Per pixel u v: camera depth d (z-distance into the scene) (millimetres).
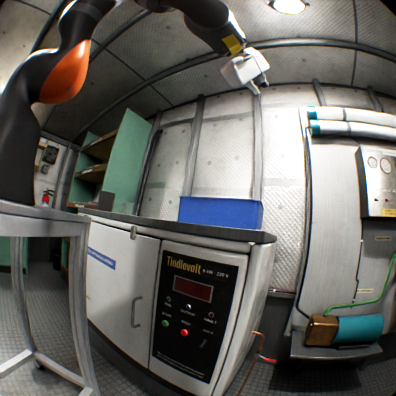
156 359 433
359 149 573
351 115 614
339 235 659
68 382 318
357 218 614
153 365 432
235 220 634
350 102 715
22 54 492
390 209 431
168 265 480
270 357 711
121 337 534
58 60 227
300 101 933
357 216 616
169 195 1355
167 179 1399
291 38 583
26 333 321
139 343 483
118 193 1329
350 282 564
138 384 487
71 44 224
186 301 427
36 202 1689
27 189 258
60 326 727
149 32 714
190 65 982
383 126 484
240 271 379
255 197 956
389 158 446
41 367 303
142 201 1509
